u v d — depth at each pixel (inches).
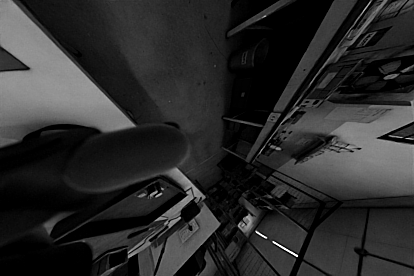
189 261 83.17
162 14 21.72
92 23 17.55
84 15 16.69
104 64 21.18
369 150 39.63
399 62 22.93
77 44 17.93
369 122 35.46
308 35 33.69
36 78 2.94
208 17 26.88
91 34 18.14
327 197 66.57
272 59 44.17
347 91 29.84
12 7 2.25
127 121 5.14
